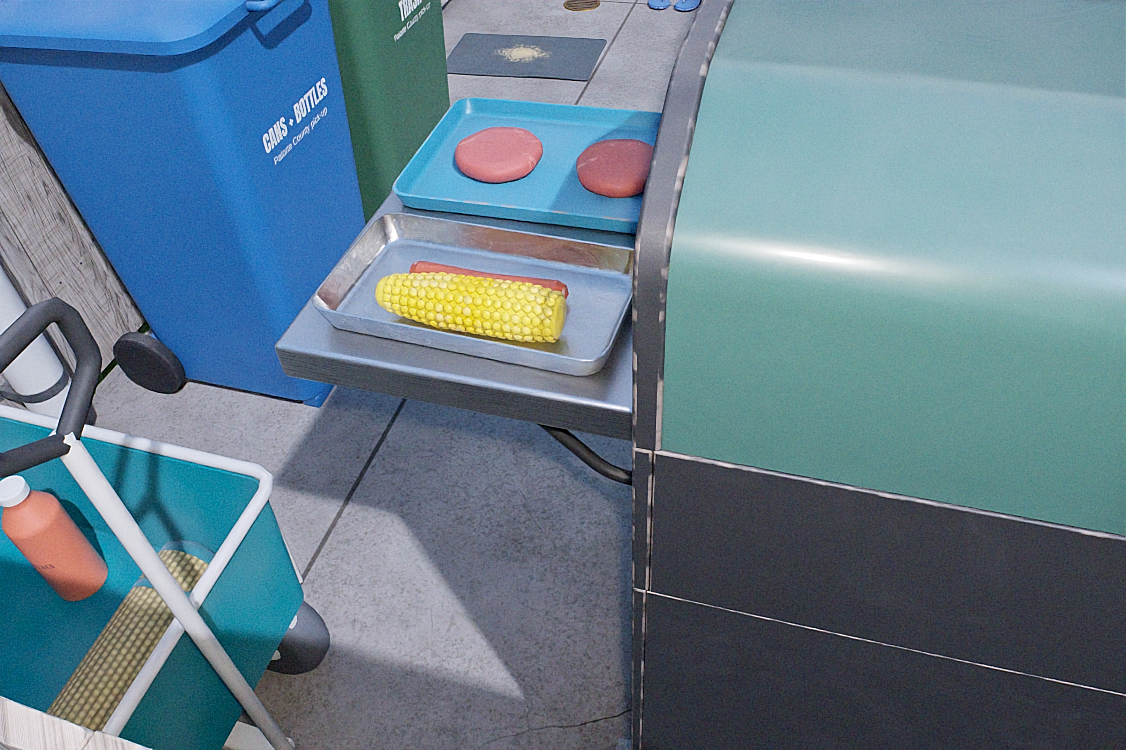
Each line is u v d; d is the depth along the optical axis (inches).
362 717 56.60
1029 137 18.85
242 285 65.95
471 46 126.73
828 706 32.07
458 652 59.55
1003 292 18.24
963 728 30.44
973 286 18.38
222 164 57.43
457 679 58.15
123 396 79.32
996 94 19.48
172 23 50.17
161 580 35.04
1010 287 18.19
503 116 39.74
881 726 32.01
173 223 62.90
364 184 82.79
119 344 75.38
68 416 29.18
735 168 19.98
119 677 45.04
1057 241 18.08
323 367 29.79
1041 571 23.42
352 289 31.40
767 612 28.77
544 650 59.30
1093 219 18.06
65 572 50.66
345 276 31.20
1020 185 18.58
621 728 55.15
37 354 66.64
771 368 21.28
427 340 28.70
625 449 71.47
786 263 19.36
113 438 47.96
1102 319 17.82
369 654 59.79
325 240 71.18
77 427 29.32
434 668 58.81
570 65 120.37
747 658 31.28
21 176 67.51
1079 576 23.11
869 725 32.21
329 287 30.44
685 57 21.10
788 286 19.53
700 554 27.54
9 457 26.87
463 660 59.11
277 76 59.84
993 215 18.51
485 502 68.49
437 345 28.79
